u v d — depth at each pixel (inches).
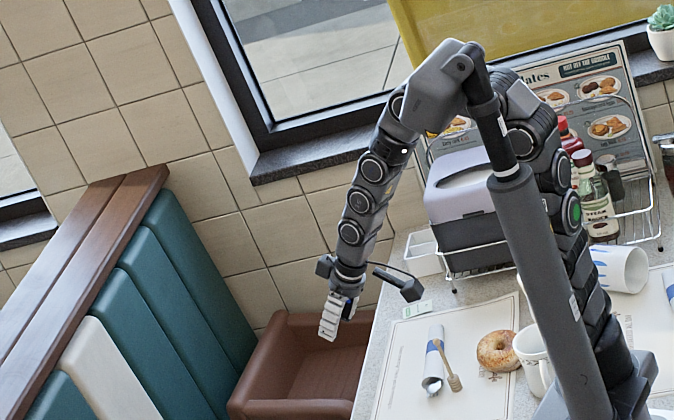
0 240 106.44
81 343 80.49
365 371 82.07
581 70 85.85
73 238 90.68
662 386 69.50
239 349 101.36
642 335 74.28
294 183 98.37
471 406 74.43
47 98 98.06
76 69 96.14
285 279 103.72
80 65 95.88
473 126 89.45
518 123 52.51
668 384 69.46
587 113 86.96
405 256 89.95
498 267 87.37
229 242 102.65
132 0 92.07
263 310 105.94
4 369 75.98
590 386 54.46
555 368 54.49
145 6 92.14
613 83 85.65
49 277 85.97
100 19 93.40
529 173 49.88
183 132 97.58
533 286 52.00
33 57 96.29
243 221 101.25
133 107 97.13
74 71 96.27
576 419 55.67
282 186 98.73
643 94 89.07
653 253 81.61
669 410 67.55
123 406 82.72
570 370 53.97
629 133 86.77
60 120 98.99
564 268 52.27
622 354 58.38
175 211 97.86
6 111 99.40
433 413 75.23
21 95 98.33
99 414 80.21
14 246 106.04
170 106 96.49
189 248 98.26
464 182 85.32
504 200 49.94
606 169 84.76
